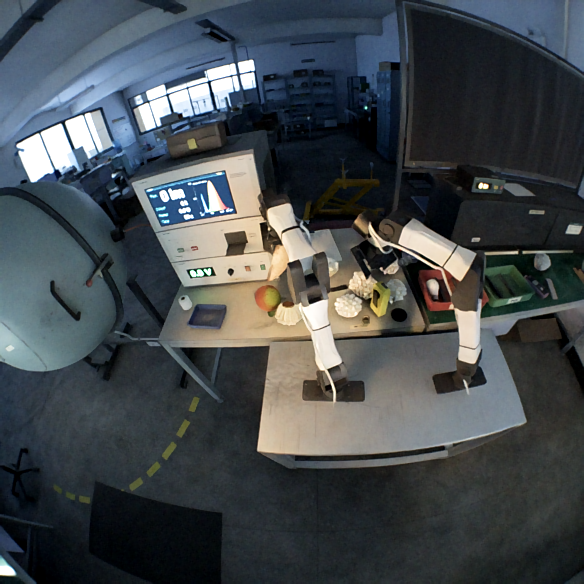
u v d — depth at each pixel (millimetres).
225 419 1426
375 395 719
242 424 1395
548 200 869
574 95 511
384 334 912
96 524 850
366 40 4500
